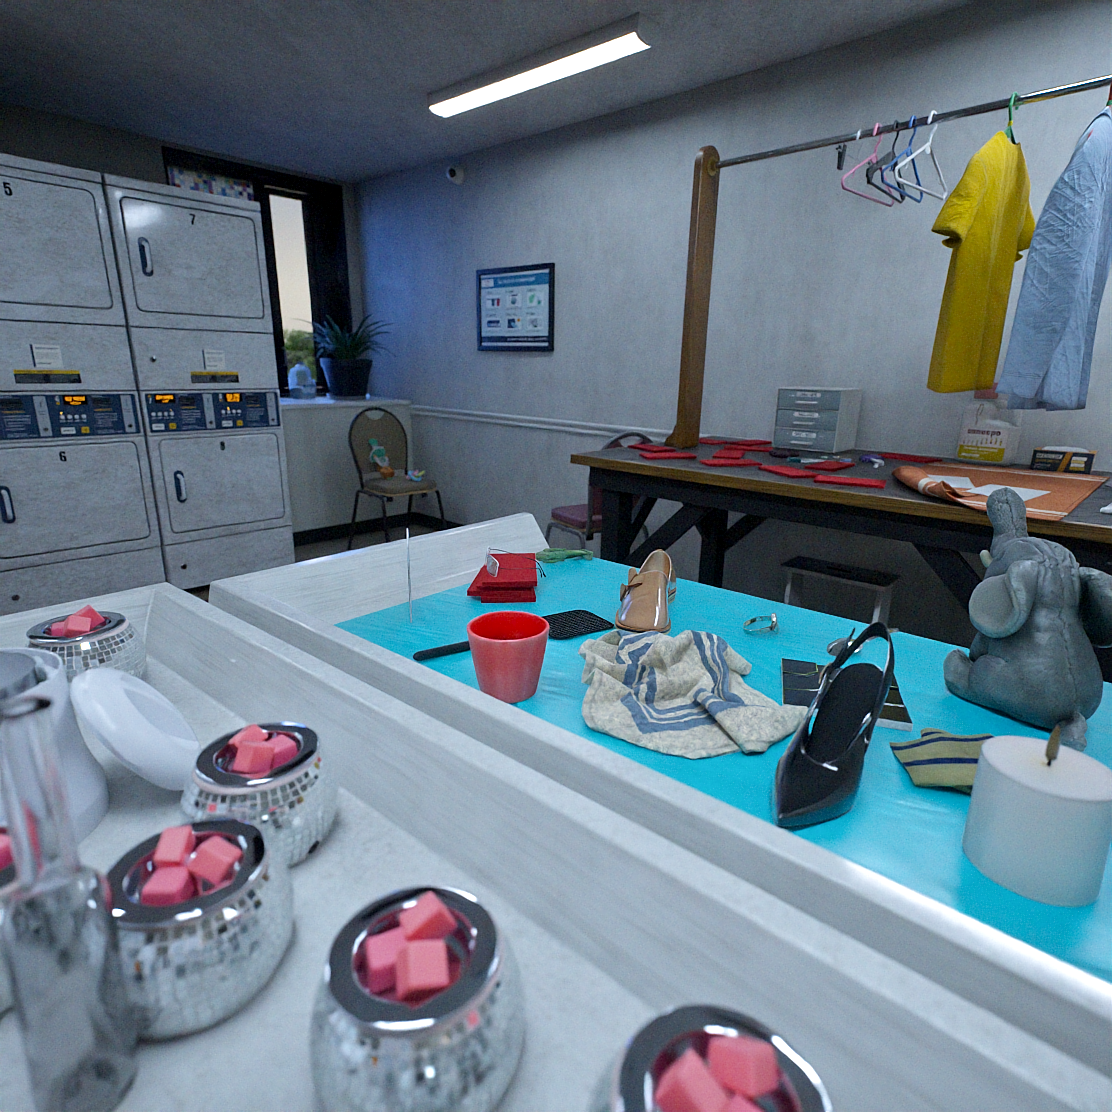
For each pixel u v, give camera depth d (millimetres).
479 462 4775
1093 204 1804
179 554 3683
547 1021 486
